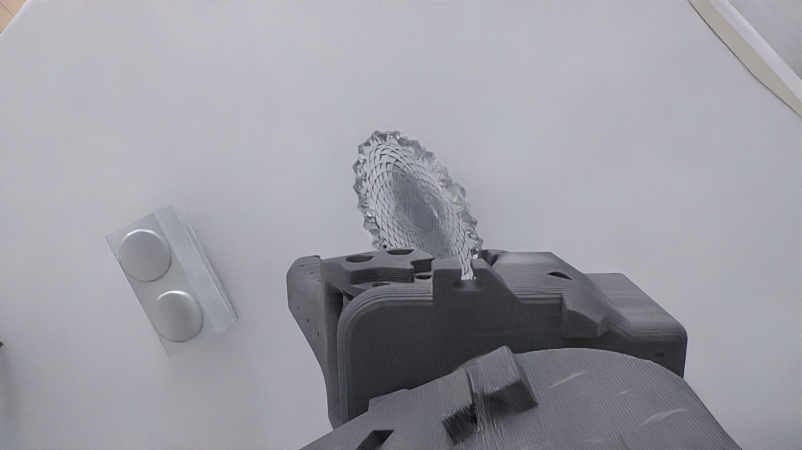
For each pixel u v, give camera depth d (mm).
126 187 289
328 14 271
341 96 276
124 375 303
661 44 264
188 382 301
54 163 289
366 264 121
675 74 265
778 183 269
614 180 274
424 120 275
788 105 264
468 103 273
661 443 65
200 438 305
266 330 294
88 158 288
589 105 270
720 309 279
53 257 296
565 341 107
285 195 284
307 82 276
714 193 272
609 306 110
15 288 300
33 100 285
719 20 260
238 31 275
